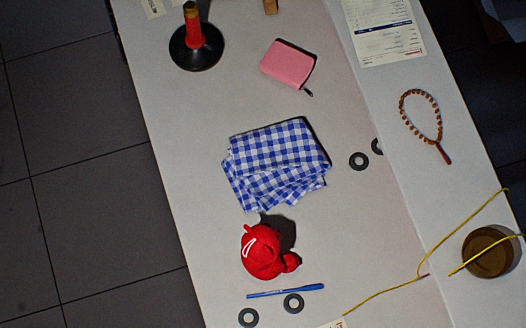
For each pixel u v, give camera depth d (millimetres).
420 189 1873
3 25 3294
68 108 3168
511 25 3076
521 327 1765
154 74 2178
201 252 2015
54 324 2888
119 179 3069
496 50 3241
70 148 3112
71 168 3085
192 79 2172
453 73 3207
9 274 2949
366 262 2003
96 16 3304
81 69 3224
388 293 1977
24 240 2992
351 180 2075
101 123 3146
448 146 1908
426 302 1969
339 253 2012
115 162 3092
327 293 1979
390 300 1972
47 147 3114
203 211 2050
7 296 2922
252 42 2208
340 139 2112
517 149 3099
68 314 2900
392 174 1903
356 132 2118
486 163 1893
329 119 2131
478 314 1776
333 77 2171
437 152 1903
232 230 2033
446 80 1965
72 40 3268
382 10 2030
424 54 1988
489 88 3185
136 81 2171
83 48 3255
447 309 1782
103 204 3036
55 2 3328
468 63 3222
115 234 2997
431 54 1989
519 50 3241
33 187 3061
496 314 1775
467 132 1920
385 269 1997
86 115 3157
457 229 1837
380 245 2018
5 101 3180
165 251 2975
